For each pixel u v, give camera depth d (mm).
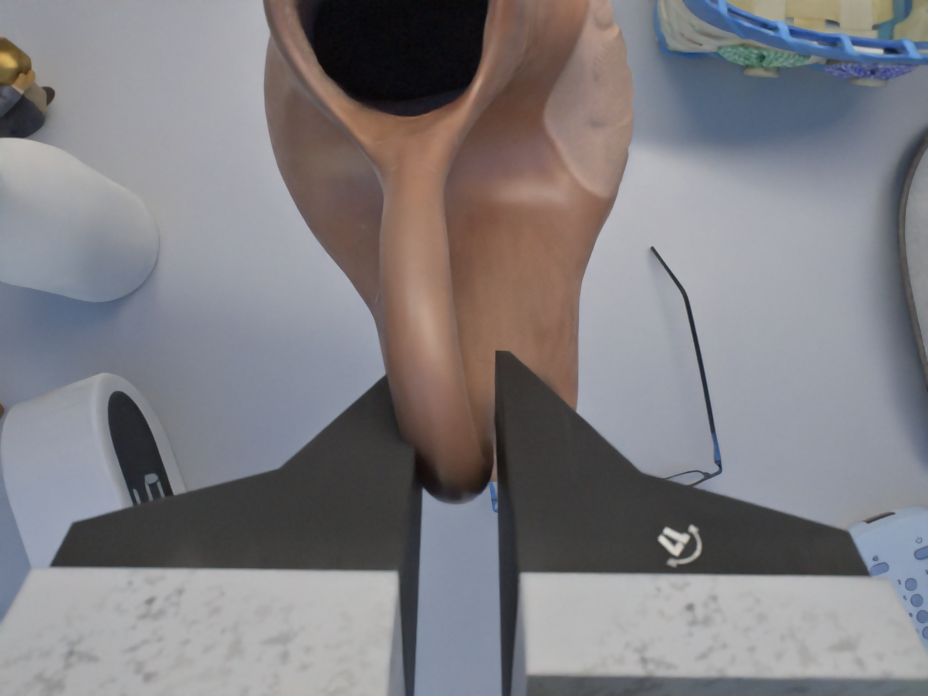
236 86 470
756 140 478
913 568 446
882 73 408
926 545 447
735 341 471
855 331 474
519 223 193
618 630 74
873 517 457
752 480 468
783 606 77
